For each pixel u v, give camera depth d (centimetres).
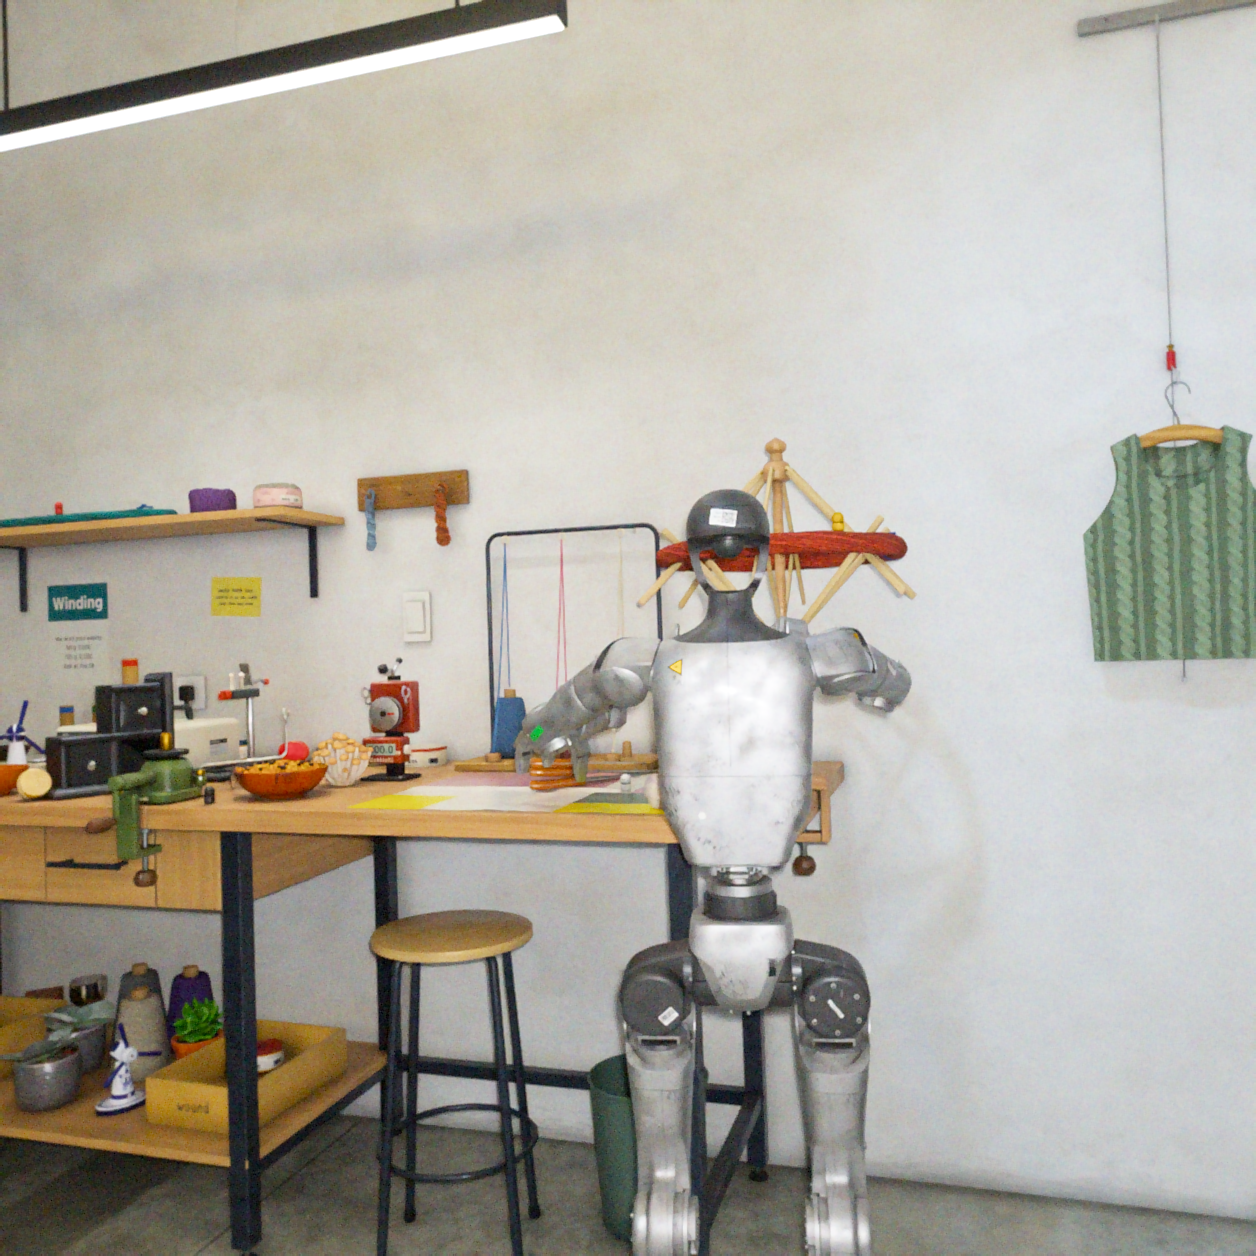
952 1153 218.0
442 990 252.5
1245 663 203.0
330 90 263.9
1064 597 212.6
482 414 250.8
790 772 134.0
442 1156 237.2
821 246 227.6
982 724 217.0
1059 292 213.4
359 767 210.1
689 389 235.9
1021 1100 214.1
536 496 246.6
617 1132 200.1
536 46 247.6
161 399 278.2
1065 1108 211.7
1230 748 203.6
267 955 267.0
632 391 239.9
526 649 246.9
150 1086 213.4
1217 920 204.0
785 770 134.0
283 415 267.1
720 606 138.7
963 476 218.5
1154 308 208.2
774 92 230.9
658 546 233.8
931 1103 219.3
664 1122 141.7
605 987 240.5
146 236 280.1
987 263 217.5
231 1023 198.0
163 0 278.9
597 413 242.3
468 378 252.0
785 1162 228.1
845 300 226.0
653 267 238.7
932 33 221.2
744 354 232.3
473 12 196.6
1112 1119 209.1
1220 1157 203.5
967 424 218.4
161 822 189.7
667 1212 138.1
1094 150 211.7
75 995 262.5
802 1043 142.7
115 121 224.8
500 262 249.8
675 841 161.6
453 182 253.6
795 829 134.7
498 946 189.0
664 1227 137.1
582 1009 242.1
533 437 246.9
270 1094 213.1
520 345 248.1
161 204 278.7
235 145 272.0
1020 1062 214.3
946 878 218.8
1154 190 208.4
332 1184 226.3
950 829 218.7
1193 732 205.5
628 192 240.6
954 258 219.5
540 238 246.8
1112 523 203.6
